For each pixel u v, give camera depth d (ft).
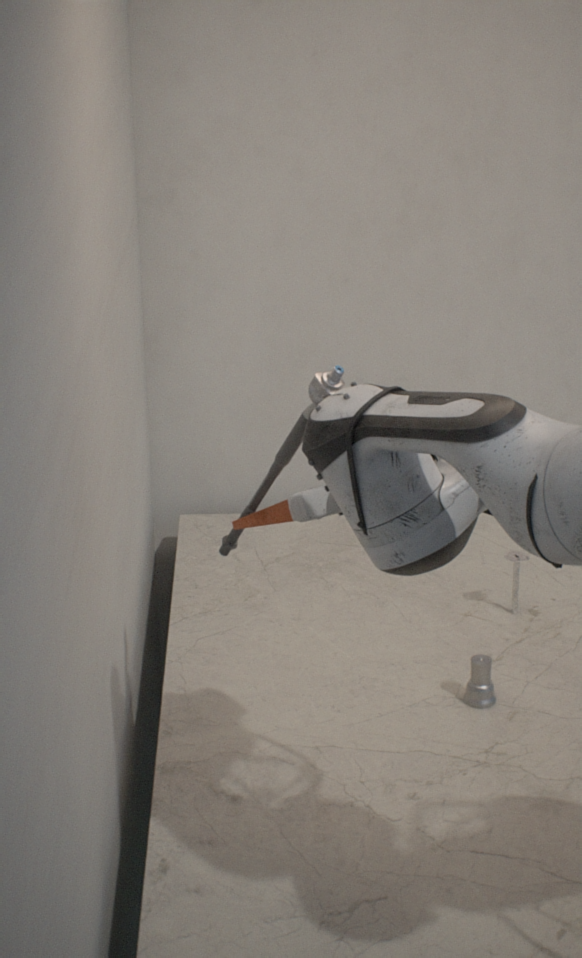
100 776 5.615
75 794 4.856
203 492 8.747
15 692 3.715
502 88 7.979
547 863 5.795
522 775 6.318
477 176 8.141
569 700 6.839
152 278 8.286
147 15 7.791
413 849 5.880
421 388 8.561
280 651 7.259
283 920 5.515
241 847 5.902
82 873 4.995
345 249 8.262
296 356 8.471
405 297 8.369
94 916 5.315
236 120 7.995
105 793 5.779
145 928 5.484
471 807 6.121
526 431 4.273
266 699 6.872
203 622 7.523
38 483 4.188
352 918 5.521
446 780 6.291
